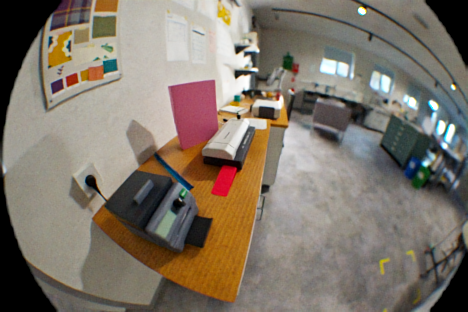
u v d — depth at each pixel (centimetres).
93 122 27.4
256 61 310.2
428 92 175.1
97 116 28.5
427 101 197.3
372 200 120.5
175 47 54.9
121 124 39.5
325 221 108.6
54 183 14.1
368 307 33.2
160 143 64.4
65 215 16.5
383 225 90.5
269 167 128.2
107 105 31.4
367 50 231.7
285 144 224.9
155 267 21.5
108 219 28.5
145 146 54.4
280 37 299.9
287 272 75.7
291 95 151.0
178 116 52.7
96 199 30.3
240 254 26.6
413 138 131.0
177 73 64.3
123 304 25.7
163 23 39.5
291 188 145.1
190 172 49.3
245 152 53.3
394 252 62.0
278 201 131.1
